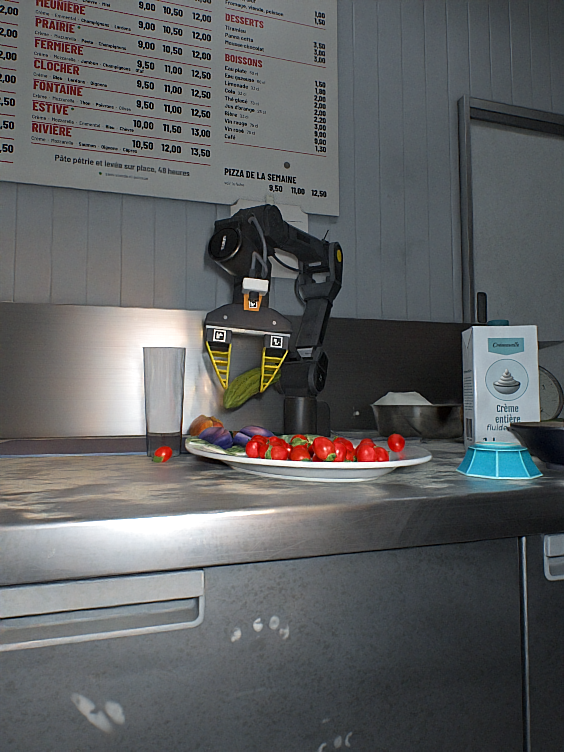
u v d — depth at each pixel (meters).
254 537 0.377
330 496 0.423
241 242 0.693
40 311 1.055
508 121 1.450
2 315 1.034
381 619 0.426
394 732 0.424
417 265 1.369
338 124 1.325
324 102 1.304
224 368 1.158
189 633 0.381
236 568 0.394
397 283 1.348
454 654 0.444
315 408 0.912
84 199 1.135
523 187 1.467
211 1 1.233
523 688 0.467
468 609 0.450
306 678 0.405
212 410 1.144
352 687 0.415
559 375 1.466
